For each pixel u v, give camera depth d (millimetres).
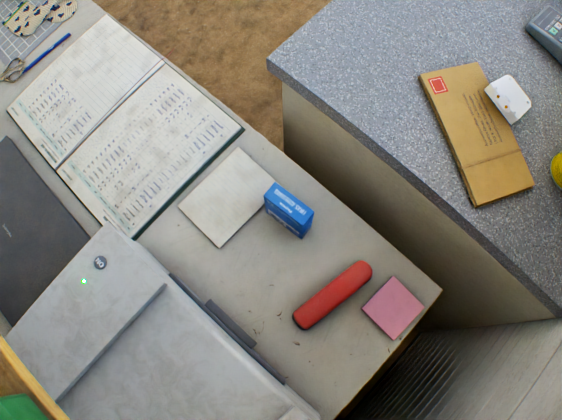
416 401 975
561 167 637
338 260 795
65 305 591
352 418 1342
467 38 734
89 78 876
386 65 719
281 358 755
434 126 692
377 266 791
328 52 725
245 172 828
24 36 925
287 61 721
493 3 756
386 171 739
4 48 919
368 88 708
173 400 579
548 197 663
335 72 716
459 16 746
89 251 609
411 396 1035
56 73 882
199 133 843
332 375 747
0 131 867
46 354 574
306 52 725
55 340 579
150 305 611
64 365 570
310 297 780
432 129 691
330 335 764
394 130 690
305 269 792
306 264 794
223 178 826
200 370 589
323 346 760
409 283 783
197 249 802
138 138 842
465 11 749
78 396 579
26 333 580
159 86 869
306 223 722
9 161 822
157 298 613
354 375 747
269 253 799
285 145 1007
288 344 761
